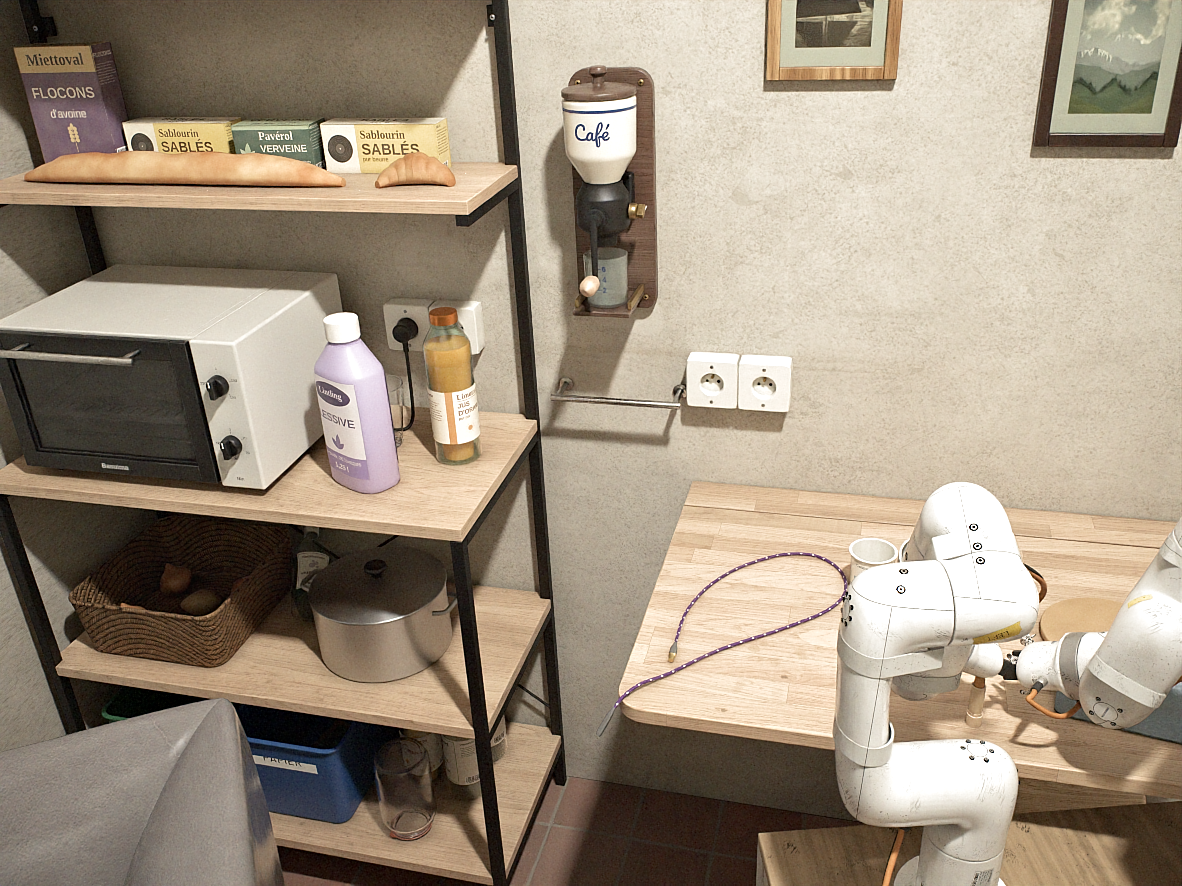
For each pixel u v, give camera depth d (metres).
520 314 1.776
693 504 1.796
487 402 1.908
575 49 1.588
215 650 1.874
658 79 1.577
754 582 1.586
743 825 2.139
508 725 2.226
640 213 1.580
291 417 1.701
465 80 1.652
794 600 1.541
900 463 1.758
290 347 1.682
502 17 1.563
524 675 2.184
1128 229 1.507
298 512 1.612
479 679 1.676
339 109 1.726
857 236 1.608
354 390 1.568
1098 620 1.448
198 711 1.425
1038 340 1.610
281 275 1.809
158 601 2.081
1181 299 1.531
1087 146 1.457
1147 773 1.215
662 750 2.181
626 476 1.904
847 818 2.138
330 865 2.097
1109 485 1.685
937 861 1.079
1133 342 1.576
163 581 2.073
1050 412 1.655
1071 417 1.650
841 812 2.134
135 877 1.250
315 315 1.750
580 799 2.223
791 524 1.725
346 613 1.794
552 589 2.064
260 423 1.615
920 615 0.950
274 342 1.636
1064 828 1.307
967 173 1.527
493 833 1.826
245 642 1.959
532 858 2.090
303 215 1.831
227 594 2.092
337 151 1.652
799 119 1.552
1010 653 1.414
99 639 1.928
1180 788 1.199
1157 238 1.503
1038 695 1.339
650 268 1.693
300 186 1.590
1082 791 1.577
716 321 1.727
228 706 1.434
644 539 1.956
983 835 1.041
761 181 1.607
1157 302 1.542
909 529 1.695
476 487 1.655
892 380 1.697
